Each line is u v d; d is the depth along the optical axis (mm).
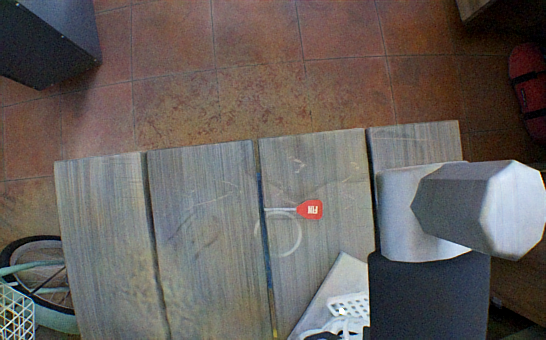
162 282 504
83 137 1295
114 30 1311
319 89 1300
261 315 502
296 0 1314
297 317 501
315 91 1300
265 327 501
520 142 1293
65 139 1294
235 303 502
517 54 1186
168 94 1300
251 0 1314
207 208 508
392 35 1309
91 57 1182
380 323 79
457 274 69
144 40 1309
